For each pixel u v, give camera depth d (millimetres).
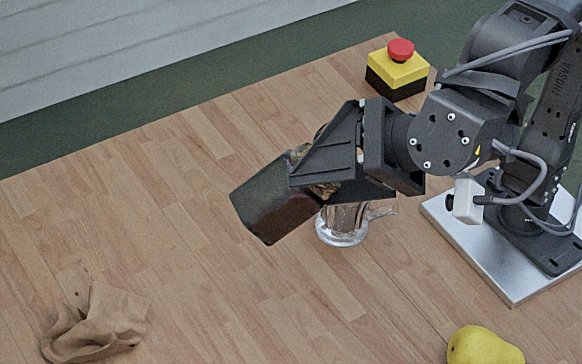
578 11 878
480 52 846
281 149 1392
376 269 1254
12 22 2418
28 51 2508
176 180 1342
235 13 2820
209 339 1170
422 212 1318
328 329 1188
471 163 815
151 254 1253
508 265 1247
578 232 1290
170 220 1293
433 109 811
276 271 1244
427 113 814
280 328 1186
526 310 1220
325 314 1203
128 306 1165
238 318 1193
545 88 1120
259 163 1372
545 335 1195
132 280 1224
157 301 1204
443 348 1176
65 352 1134
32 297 1198
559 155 1142
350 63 1528
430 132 815
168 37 2742
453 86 859
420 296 1228
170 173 1351
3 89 2550
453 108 802
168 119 1423
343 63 1527
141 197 1318
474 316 1210
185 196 1323
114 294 1153
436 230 1303
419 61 1456
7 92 2563
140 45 2707
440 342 1182
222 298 1212
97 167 1352
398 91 1453
